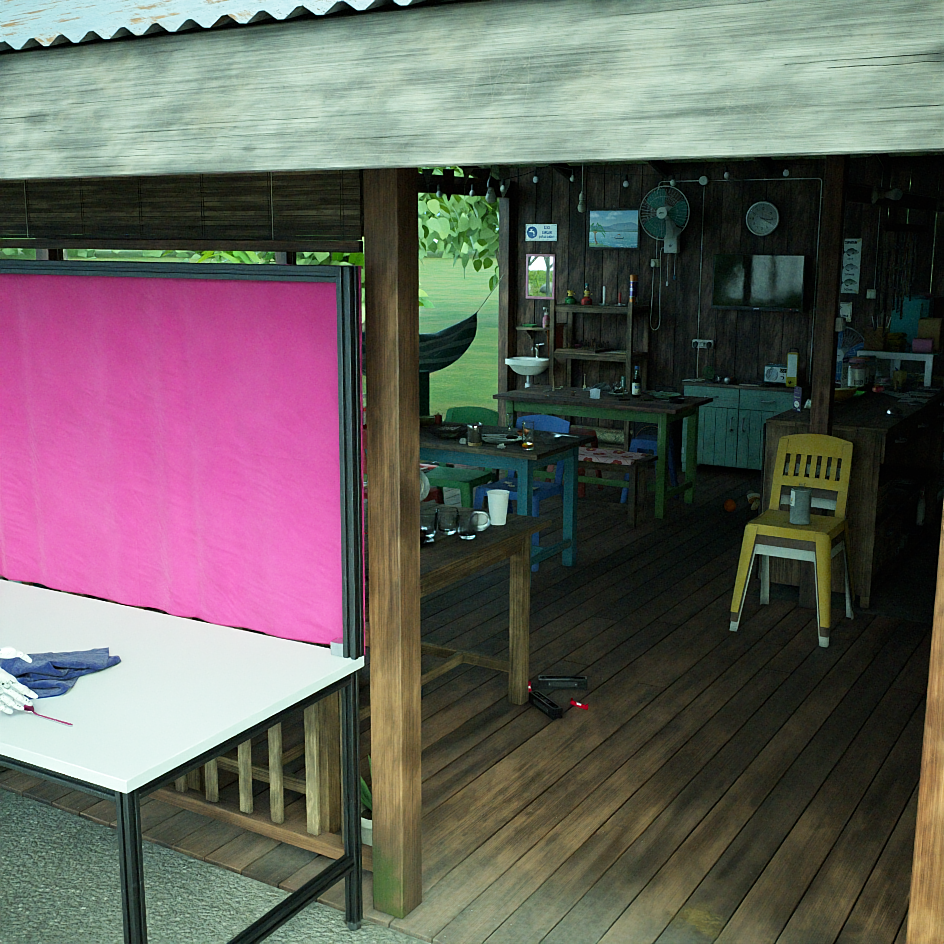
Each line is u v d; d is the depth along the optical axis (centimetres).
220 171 199.0
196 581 334.5
